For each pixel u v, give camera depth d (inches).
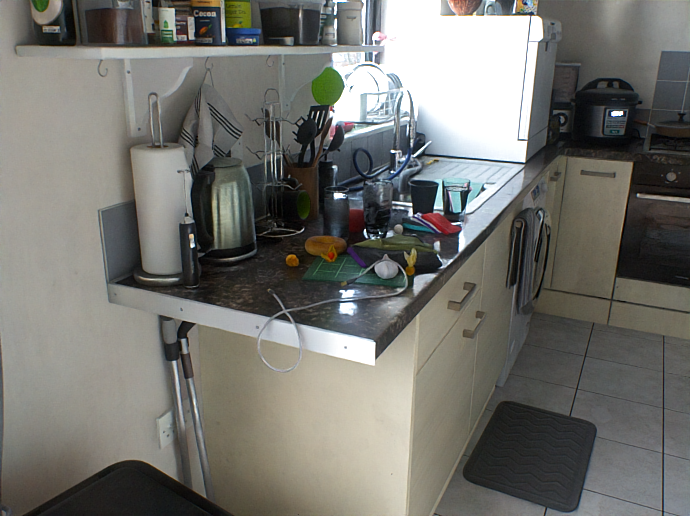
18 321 46.11
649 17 133.56
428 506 69.48
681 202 119.92
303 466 65.05
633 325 129.93
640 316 128.80
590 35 139.31
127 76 51.27
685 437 94.92
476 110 108.13
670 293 125.49
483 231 69.69
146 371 59.72
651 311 127.59
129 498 44.97
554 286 135.13
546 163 108.68
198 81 60.04
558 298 135.04
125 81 51.31
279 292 51.93
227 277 55.03
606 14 136.81
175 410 62.80
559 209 130.01
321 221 72.31
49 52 41.23
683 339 126.40
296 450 64.82
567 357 118.56
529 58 102.16
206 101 56.94
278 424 64.85
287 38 60.04
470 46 105.50
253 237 59.61
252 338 62.98
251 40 54.31
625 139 128.79
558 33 114.64
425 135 113.32
